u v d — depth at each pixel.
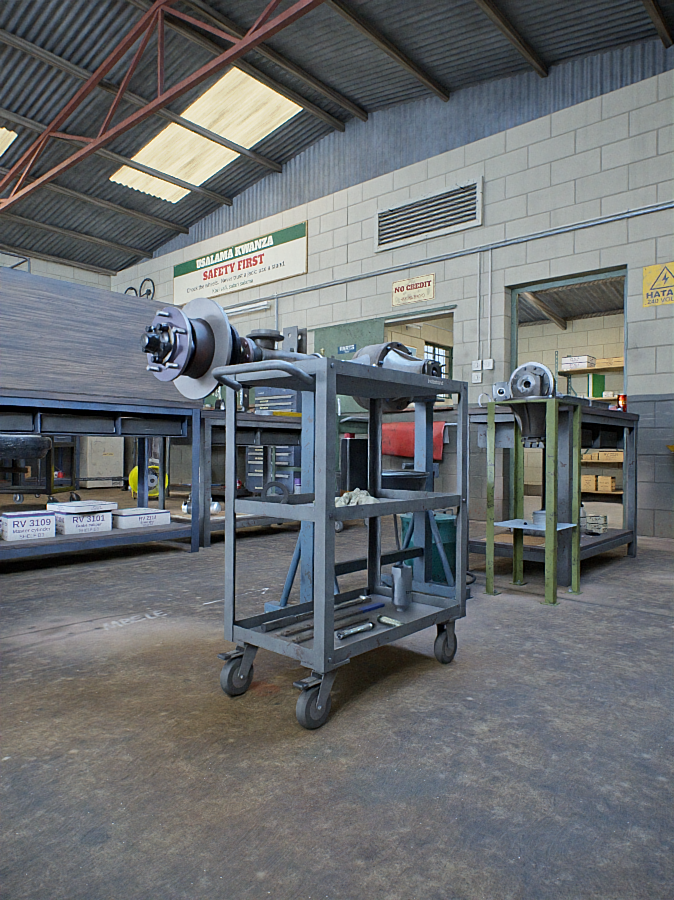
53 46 5.161
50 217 7.863
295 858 0.928
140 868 0.903
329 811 1.049
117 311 3.251
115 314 3.243
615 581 2.921
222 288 7.792
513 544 2.849
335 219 6.537
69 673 1.676
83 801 1.072
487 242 5.347
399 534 4.471
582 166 4.804
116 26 5.019
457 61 5.212
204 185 7.496
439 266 5.671
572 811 1.055
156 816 1.030
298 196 7.075
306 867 0.908
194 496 3.631
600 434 3.399
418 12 4.595
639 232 4.524
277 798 1.086
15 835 0.977
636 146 4.541
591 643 1.977
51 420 3.087
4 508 6.092
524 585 2.818
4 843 0.957
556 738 1.322
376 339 6.128
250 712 1.439
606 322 7.751
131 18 4.970
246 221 7.681
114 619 2.205
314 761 1.216
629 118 4.577
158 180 7.309
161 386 3.456
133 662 1.766
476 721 1.401
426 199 5.737
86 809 1.049
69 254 8.898
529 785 1.136
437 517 2.897
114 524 3.521
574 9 4.337
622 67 4.714
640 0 4.173
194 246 8.232
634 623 2.211
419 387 1.643
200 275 8.105
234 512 1.577
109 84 5.600
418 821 1.023
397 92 5.896
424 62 5.275
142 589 2.674
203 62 5.516
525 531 3.365
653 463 4.453
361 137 6.431
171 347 1.654
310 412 2.124
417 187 5.839
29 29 4.973
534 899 0.847
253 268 7.392
